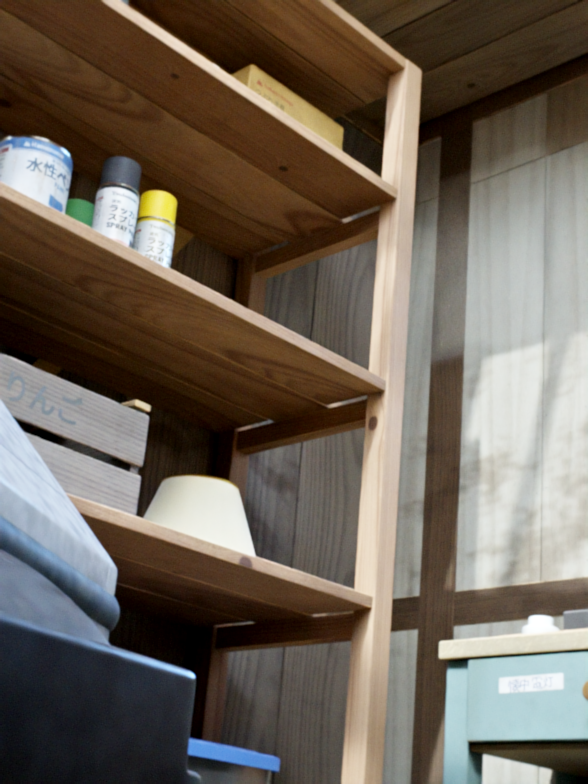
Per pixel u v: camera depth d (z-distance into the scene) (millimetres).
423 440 2671
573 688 1805
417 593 2549
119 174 1913
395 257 2223
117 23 1870
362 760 1913
